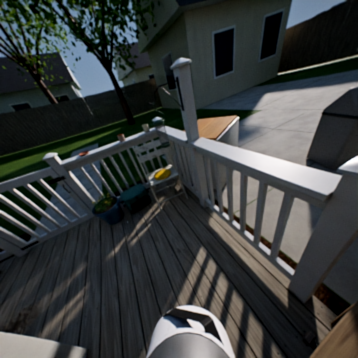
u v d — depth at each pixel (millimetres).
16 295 1530
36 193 1692
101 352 1040
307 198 651
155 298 1182
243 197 1040
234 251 1317
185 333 106
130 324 1103
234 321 998
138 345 1013
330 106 1688
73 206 2587
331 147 1768
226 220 1457
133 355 988
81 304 1295
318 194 558
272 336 916
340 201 536
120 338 1062
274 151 2461
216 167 1170
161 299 1167
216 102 7092
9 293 1569
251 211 1613
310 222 1382
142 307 1160
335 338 349
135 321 1108
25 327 1289
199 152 1302
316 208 1480
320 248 687
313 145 1968
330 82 4701
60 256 1765
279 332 919
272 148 2551
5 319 1386
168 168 1977
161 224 1767
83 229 2041
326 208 583
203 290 1146
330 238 628
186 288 1182
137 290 1260
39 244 2021
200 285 1175
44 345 828
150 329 1054
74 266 1606
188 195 2079
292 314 962
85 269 1543
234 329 961
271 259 1098
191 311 135
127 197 1931
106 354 1026
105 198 1903
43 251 1900
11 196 3438
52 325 1241
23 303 1448
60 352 895
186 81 1048
